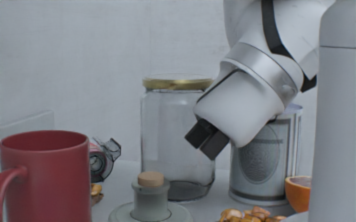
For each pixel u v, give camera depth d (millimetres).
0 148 361
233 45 453
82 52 835
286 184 424
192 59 1183
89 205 382
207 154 391
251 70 377
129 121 1086
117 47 996
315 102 1083
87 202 377
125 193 516
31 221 351
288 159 457
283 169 457
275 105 380
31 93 677
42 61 704
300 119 465
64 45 769
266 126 451
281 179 458
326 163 171
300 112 463
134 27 1093
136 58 1115
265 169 457
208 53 1166
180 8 1177
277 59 375
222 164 1190
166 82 460
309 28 377
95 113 900
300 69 380
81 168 366
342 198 162
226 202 482
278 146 452
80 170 365
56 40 742
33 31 675
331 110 168
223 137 393
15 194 352
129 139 1090
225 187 531
